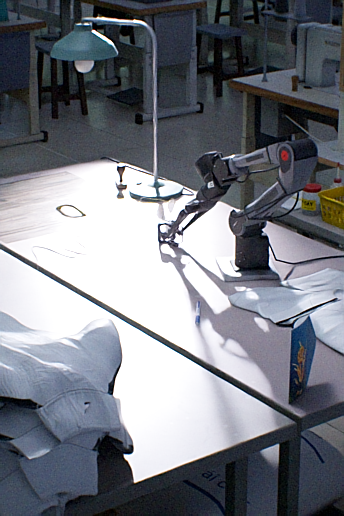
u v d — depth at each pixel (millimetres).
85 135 7844
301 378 2548
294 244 3405
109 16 8389
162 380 2628
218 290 3096
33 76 7513
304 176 2972
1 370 2092
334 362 2706
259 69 9262
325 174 7036
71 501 2177
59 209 3695
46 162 7282
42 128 8009
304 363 2552
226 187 3229
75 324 2904
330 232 4285
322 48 5682
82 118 8248
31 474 2049
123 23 3690
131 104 8341
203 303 3019
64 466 2088
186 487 3197
